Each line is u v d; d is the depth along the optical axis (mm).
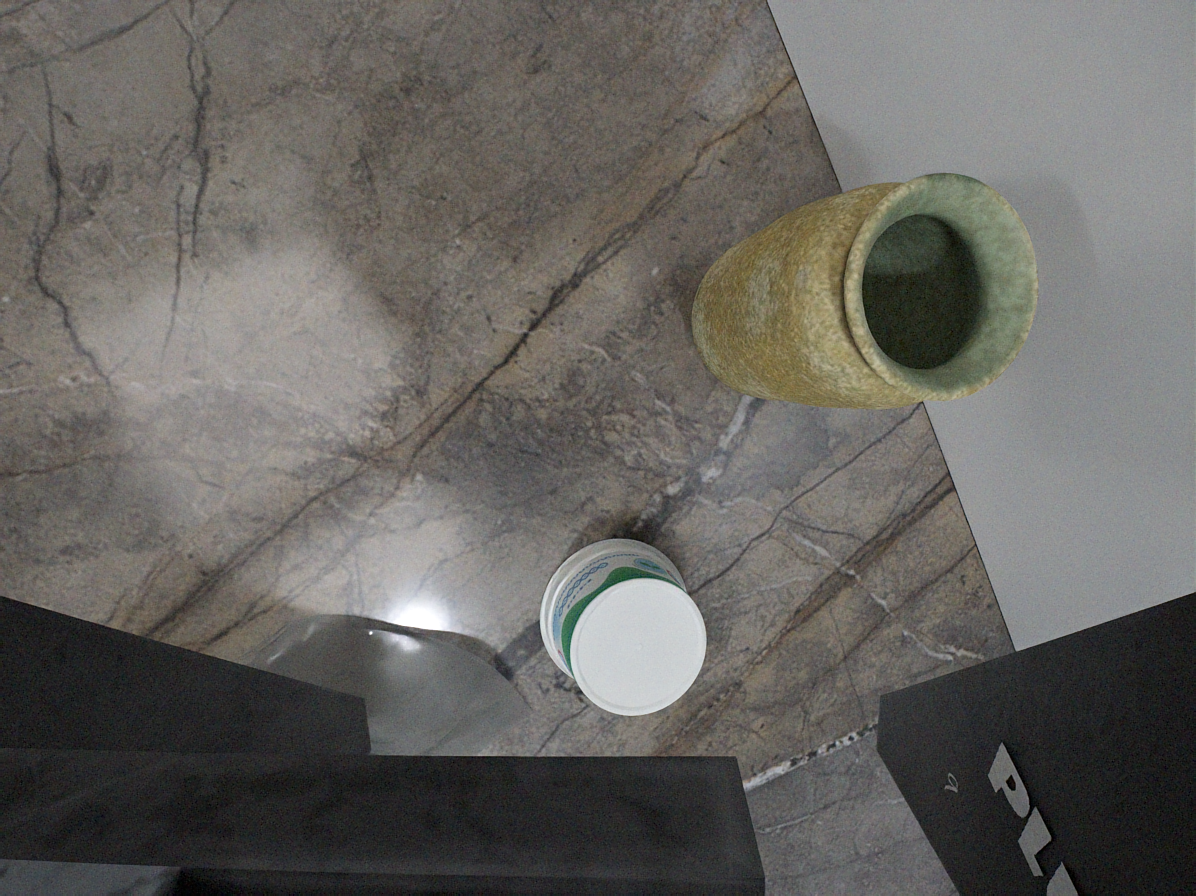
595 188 303
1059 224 232
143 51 260
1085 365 248
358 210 282
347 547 292
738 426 328
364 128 280
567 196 301
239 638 284
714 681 335
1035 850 69
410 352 291
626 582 274
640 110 305
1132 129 195
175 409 272
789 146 323
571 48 296
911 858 371
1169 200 195
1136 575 271
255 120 271
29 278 257
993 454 318
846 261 192
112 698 61
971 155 252
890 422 346
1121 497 261
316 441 285
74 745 57
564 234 302
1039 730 68
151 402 270
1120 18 184
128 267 265
